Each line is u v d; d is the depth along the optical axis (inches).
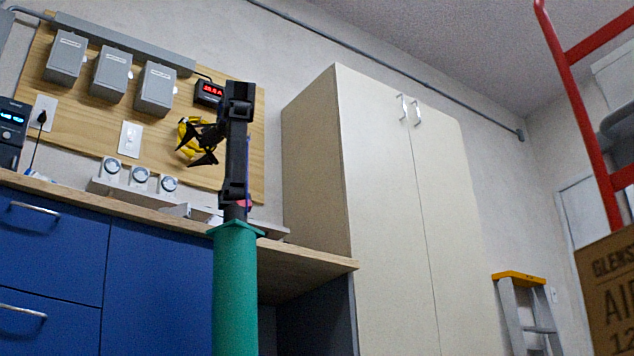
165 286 54.94
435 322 80.48
